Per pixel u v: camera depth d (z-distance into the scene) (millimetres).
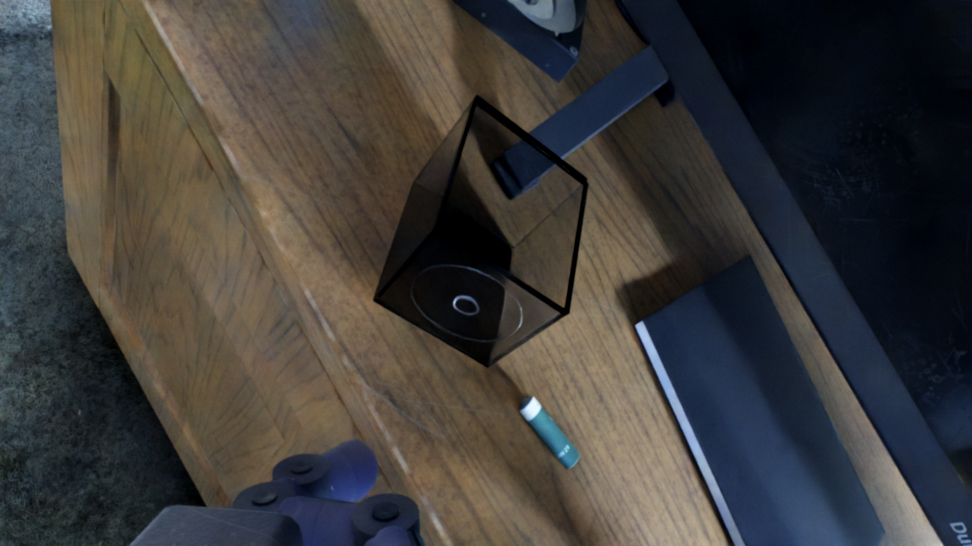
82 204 558
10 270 716
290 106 335
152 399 665
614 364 403
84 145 483
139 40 335
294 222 313
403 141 370
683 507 393
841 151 357
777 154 382
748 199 407
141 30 322
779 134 377
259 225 311
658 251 471
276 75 337
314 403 353
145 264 492
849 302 386
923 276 352
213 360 461
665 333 426
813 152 367
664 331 426
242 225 331
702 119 408
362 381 304
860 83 338
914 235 347
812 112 360
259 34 340
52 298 729
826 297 395
